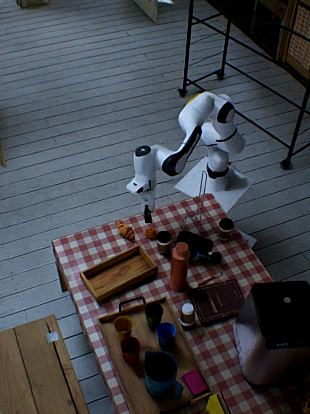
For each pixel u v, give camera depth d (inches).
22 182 143.74
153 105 171.47
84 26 210.43
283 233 133.36
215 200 100.03
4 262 123.97
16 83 178.99
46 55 193.01
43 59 190.96
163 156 82.32
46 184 143.45
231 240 93.03
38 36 203.65
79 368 105.44
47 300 116.85
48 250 127.06
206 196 100.72
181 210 97.88
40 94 174.41
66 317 113.91
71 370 86.71
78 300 83.10
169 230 94.27
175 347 77.47
